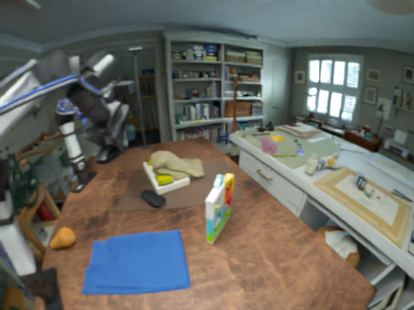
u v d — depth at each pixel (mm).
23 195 722
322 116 2971
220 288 330
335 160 804
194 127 3115
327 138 1215
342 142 1137
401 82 1250
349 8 858
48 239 941
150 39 2071
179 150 1118
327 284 289
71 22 1078
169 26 2151
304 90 3282
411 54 880
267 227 513
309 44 2468
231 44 2470
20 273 124
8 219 128
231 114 2892
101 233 460
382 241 316
